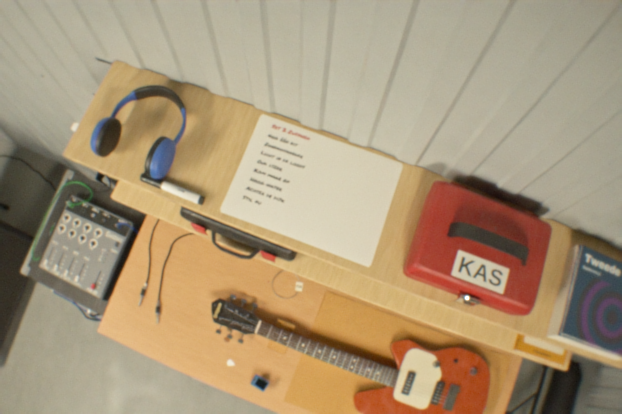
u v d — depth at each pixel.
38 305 2.433
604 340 0.809
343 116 0.894
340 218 0.927
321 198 0.938
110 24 0.866
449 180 0.953
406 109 0.786
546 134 0.682
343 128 0.939
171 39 0.856
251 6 0.670
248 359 1.533
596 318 0.821
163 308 1.575
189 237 1.645
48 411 2.269
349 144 0.971
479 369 1.482
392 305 1.177
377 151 0.968
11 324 2.397
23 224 2.562
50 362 2.347
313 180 0.948
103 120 0.907
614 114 0.558
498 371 1.521
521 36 0.525
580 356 2.168
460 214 0.845
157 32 0.836
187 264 1.619
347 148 0.968
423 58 0.645
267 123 0.981
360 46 0.676
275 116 0.987
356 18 0.622
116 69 1.017
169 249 1.632
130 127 0.977
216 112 0.988
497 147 0.775
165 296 1.586
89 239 1.917
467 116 0.731
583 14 0.441
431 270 0.817
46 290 2.459
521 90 0.607
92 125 0.978
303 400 1.494
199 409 2.307
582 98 0.571
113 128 0.918
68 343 2.381
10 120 2.091
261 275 1.613
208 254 1.630
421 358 1.492
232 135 0.974
